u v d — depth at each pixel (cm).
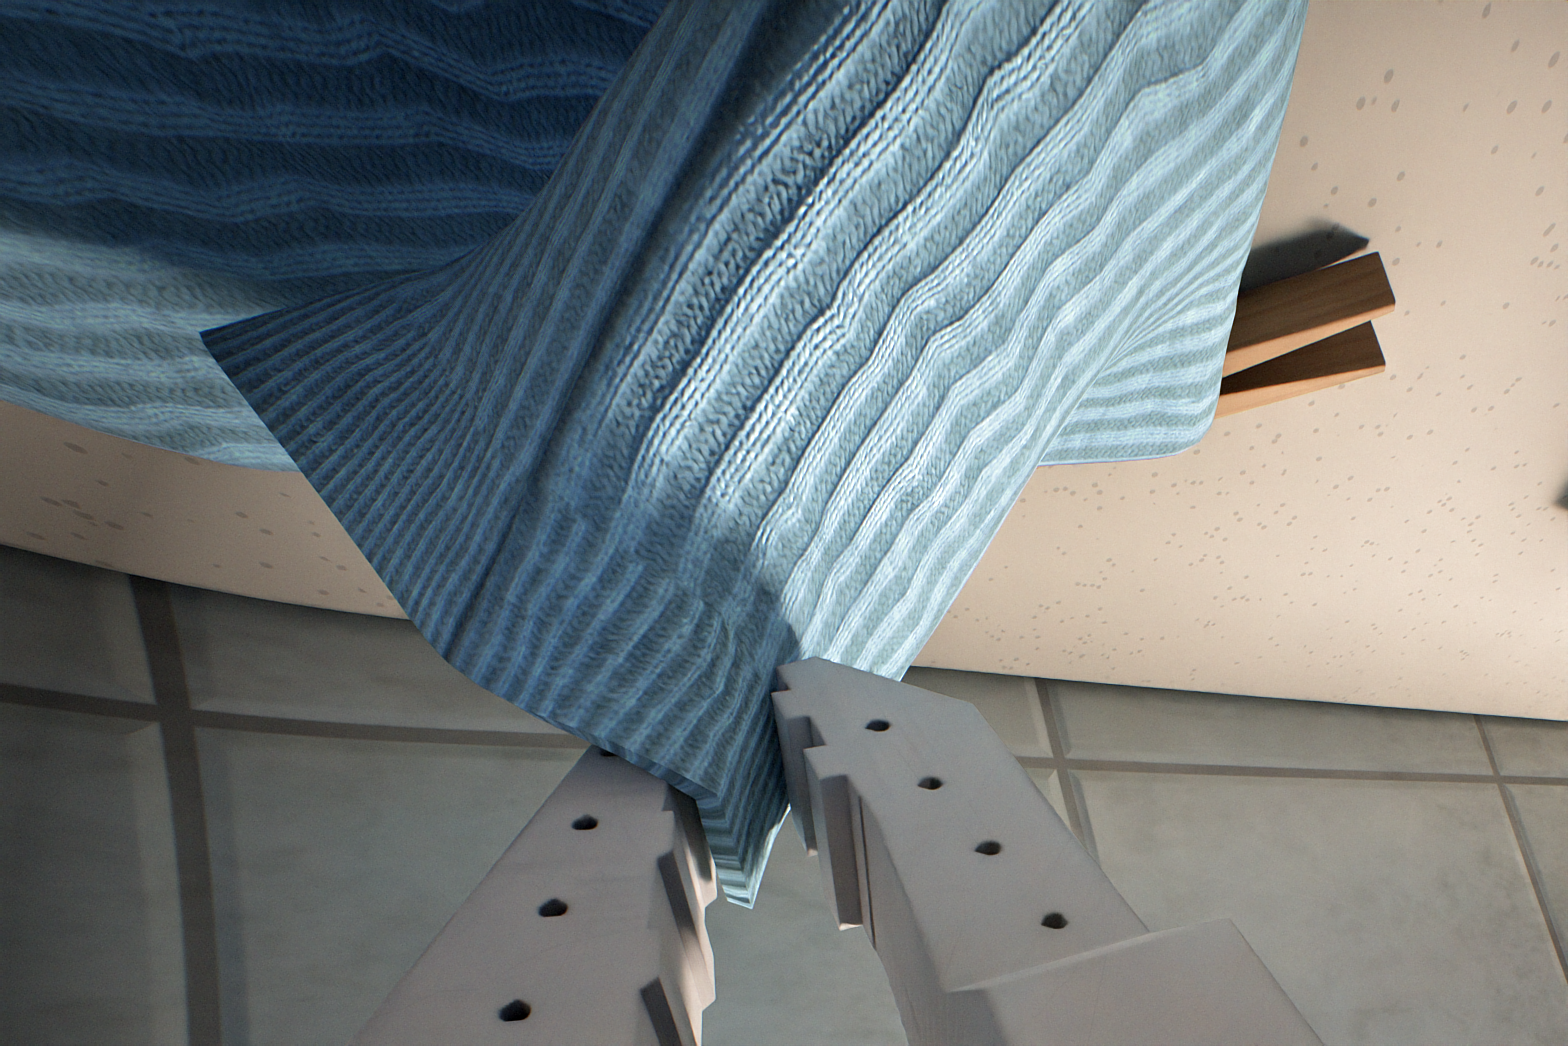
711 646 9.0
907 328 9.3
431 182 11.7
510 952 7.2
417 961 7.0
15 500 15.8
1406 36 13.4
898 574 10.7
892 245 8.8
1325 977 26.1
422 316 10.3
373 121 11.3
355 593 17.5
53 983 15.1
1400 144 14.4
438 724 18.3
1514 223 16.0
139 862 15.9
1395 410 19.0
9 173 11.3
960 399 10.1
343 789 17.3
